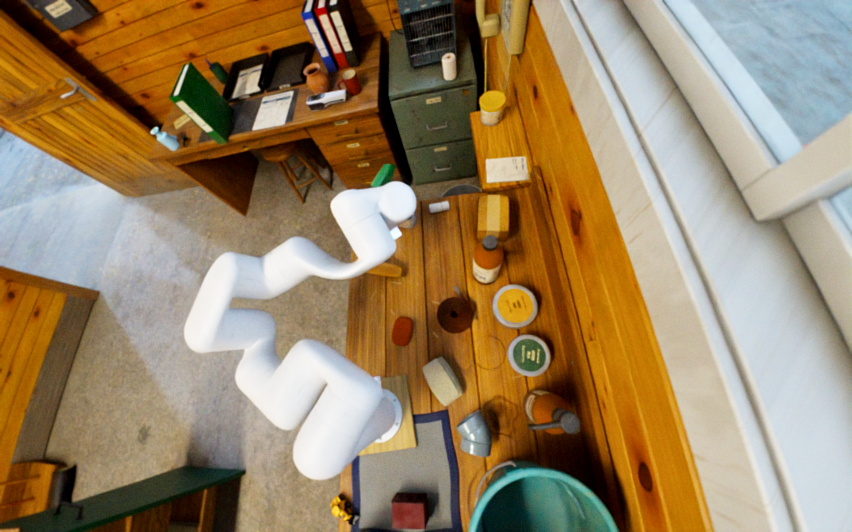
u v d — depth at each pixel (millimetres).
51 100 1602
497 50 1160
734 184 302
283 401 442
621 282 436
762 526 211
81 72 1638
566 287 643
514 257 785
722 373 248
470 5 1493
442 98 1379
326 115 1387
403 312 783
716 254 279
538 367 635
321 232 2051
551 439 613
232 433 1624
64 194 2932
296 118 1422
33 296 1847
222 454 1588
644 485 413
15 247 2769
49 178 3141
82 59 1568
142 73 1695
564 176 617
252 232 2175
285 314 1856
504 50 1034
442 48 1320
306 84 1519
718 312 265
